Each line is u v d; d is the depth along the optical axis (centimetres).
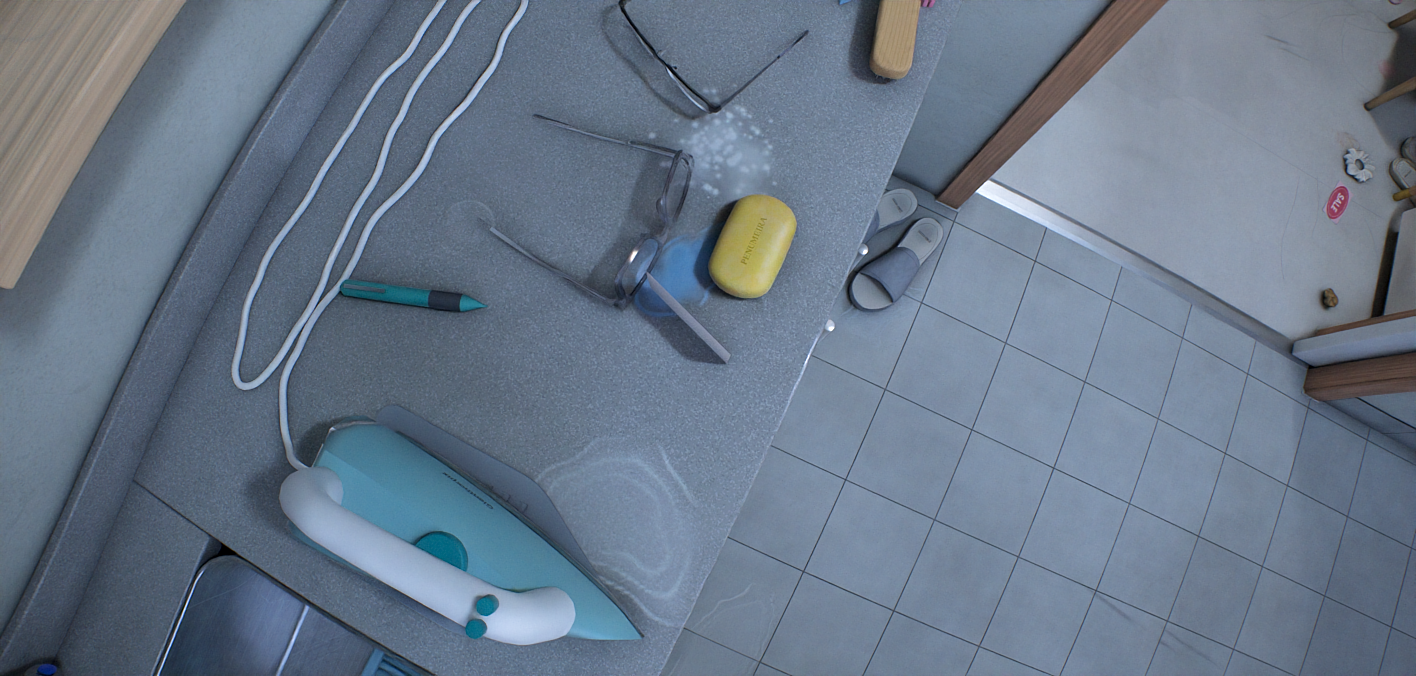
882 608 137.1
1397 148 156.9
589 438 58.1
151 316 53.7
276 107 57.1
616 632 50.9
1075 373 145.7
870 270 143.8
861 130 63.0
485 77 63.3
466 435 58.1
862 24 65.1
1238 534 139.1
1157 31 161.5
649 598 55.9
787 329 59.8
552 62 64.2
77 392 48.6
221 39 48.8
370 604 55.5
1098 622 136.2
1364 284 149.9
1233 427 143.5
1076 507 140.6
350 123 62.5
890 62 60.6
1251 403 144.5
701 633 136.3
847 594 137.7
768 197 58.9
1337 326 141.3
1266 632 135.0
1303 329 147.7
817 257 60.9
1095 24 83.9
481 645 55.0
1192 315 148.1
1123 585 137.5
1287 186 154.3
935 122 126.4
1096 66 90.9
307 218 61.5
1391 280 144.0
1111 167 154.3
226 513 56.6
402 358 59.2
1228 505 140.4
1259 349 146.8
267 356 59.2
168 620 54.7
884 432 143.5
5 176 20.0
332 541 41.9
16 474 45.3
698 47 64.5
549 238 61.1
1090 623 136.2
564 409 58.5
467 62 64.2
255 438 57.8
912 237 147.5
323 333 59.6
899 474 141.9
